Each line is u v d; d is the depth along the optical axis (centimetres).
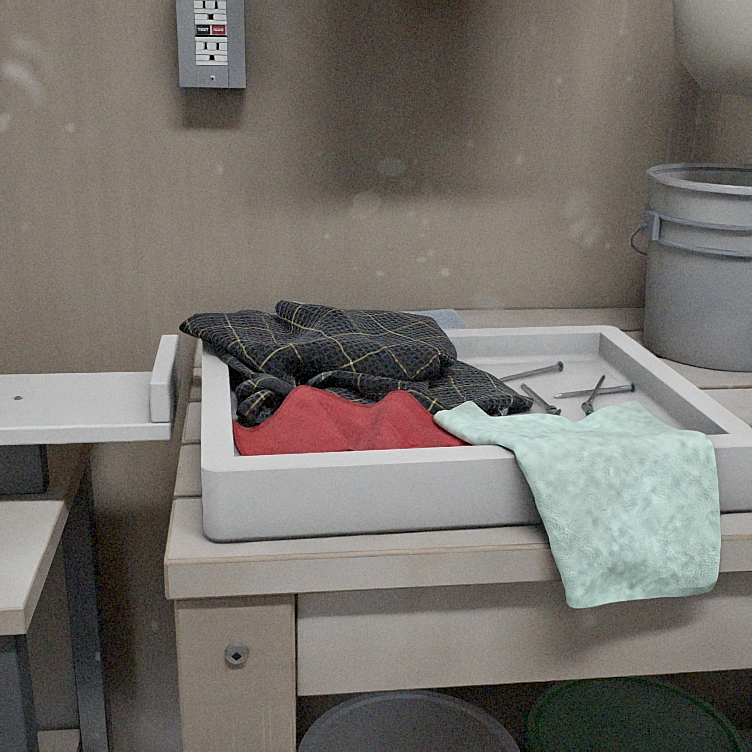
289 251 118.7
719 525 68.7
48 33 107.6
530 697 144.7
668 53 116.4
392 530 68.1
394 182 117.5
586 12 113.7
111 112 111.0
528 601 70.1
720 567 69.7
